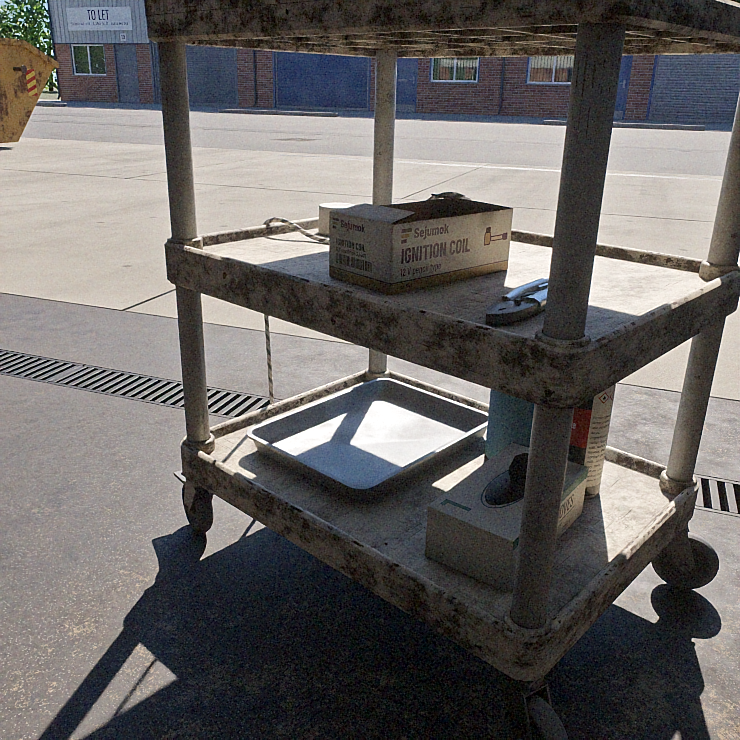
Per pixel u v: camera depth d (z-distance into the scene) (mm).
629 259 1083
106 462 1501
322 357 2112
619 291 912
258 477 1112
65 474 1451
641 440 1650
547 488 719
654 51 995
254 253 1073
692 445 1063
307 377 1964
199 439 1170
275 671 974
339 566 963
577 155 608
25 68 8325
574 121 603
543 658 787
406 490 1085
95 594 1113
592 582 865
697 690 959
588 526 1006
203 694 935
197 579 1152
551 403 676
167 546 1232
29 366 1996
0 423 1660
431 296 871
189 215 1045
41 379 1918
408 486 1097
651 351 783
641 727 901
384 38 940
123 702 920
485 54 1170
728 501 1409
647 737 887
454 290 899
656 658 1012
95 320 2395
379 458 1169
